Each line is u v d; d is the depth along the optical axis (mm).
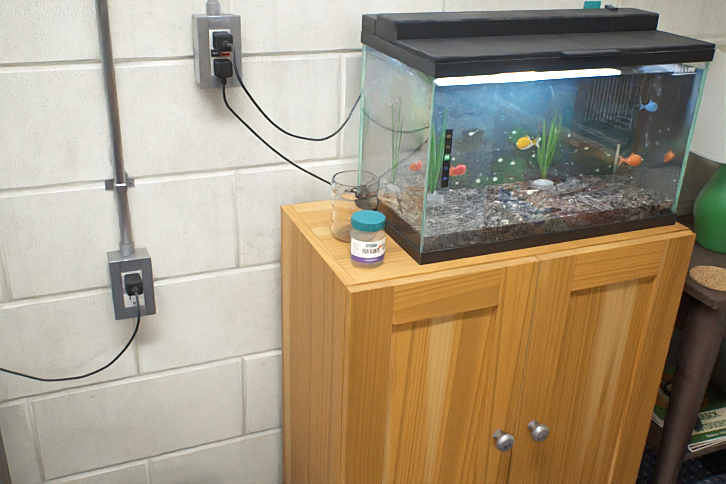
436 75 1042
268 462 1654
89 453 1467
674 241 1309
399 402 1219
